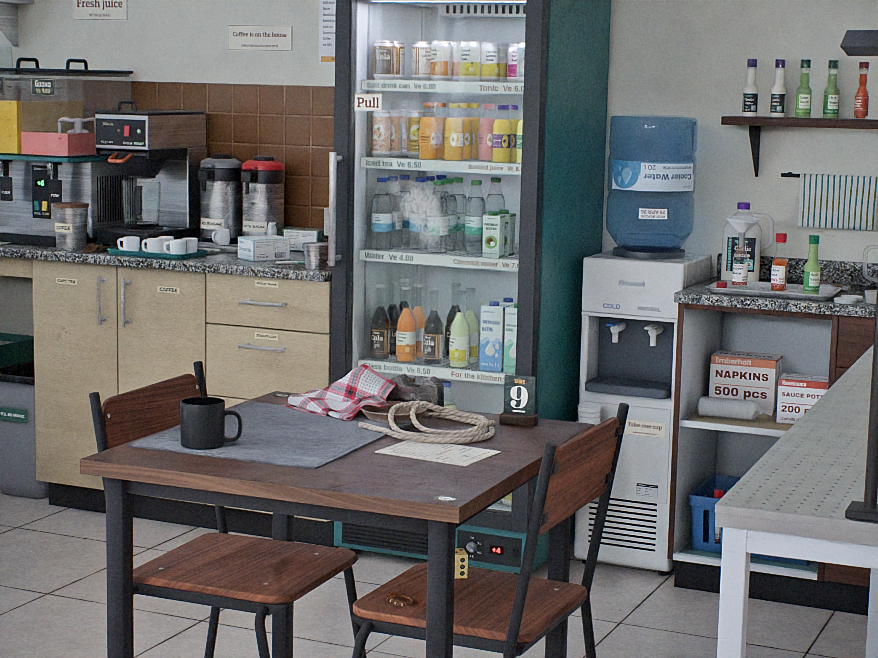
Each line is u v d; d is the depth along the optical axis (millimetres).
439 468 3207
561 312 5025
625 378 5117
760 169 5127
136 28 5982
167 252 5366
